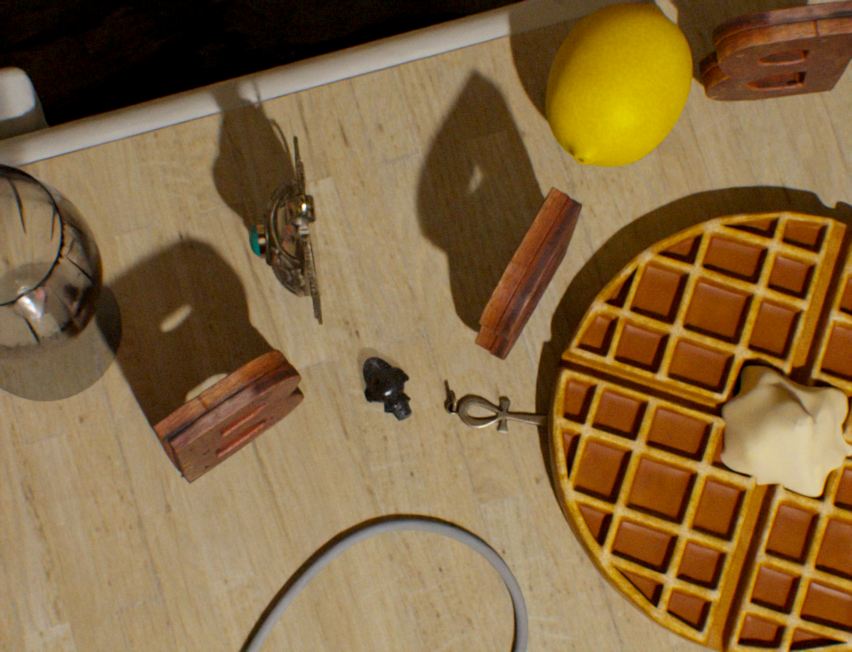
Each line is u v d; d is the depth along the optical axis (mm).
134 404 883
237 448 873
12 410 881
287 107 911
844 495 869
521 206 904
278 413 863
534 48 919
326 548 872
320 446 881
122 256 896
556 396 870
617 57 862
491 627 866
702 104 915
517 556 873
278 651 863
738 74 879
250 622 865
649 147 875
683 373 878
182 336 889
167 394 884
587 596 870
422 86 914
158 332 889
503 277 826
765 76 886
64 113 1396
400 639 865
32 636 862
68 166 904
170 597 866
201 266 896
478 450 882
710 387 877
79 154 905
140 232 898
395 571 870
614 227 903
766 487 870
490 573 871
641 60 862
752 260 889
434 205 903
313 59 923
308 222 832
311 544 872
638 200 906
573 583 871
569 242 877
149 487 876
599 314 881
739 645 850
